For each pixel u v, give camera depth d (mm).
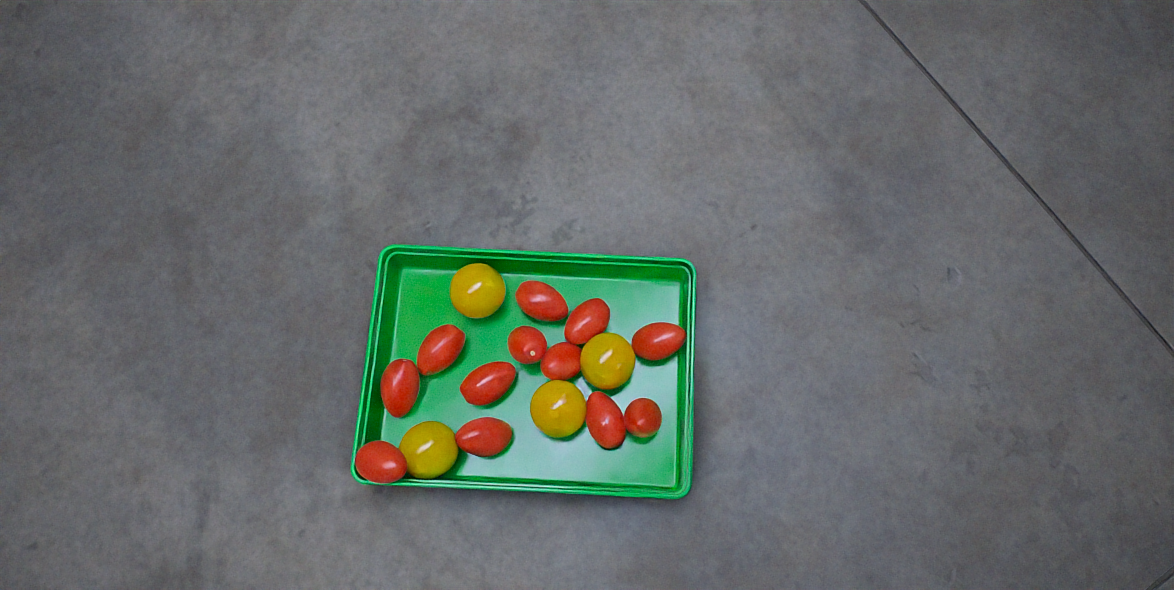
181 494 1056
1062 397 1085
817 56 1216
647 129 1187
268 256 1139
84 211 1156
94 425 1079
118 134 1187
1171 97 1197
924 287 1124
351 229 1149
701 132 1186
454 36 1227
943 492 1054
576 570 1031
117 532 1044
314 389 1091
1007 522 1045
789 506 1050
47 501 1054
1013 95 1199
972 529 1043
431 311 1115
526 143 1182
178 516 1049
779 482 1058
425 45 1223
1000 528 1043
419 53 1219
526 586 1026
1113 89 1201
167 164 1174
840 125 1187
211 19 1235
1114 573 1028
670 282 1125
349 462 1066
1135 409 1081
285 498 1055
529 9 1238
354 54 1219
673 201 1158
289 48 1222
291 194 1162
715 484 1057
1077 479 1058
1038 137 1181
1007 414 1080
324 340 1108
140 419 1081
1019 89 1201
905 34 1225
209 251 1141
